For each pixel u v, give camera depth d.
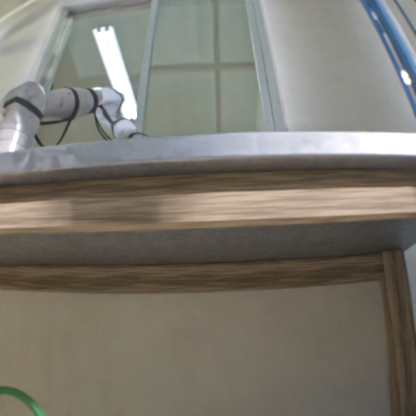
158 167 0.473
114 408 0.821
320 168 0.485
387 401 0.795
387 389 0.808
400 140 0.461
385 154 0.453
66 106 0.928
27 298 0.944
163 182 0.488
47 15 1.490
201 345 0.886
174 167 0.475
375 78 1.230
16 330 0.905
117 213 0.473
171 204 0.475
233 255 0.847
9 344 0.888
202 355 0.875
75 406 0.822
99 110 1.152
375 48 1.303
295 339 0.882
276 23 1.364
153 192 0.483
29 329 0.907
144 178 0.492
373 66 1.257
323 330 0.887
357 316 0.896
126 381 0.851
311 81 1.222
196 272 0.891
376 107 1.172
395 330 0.791
